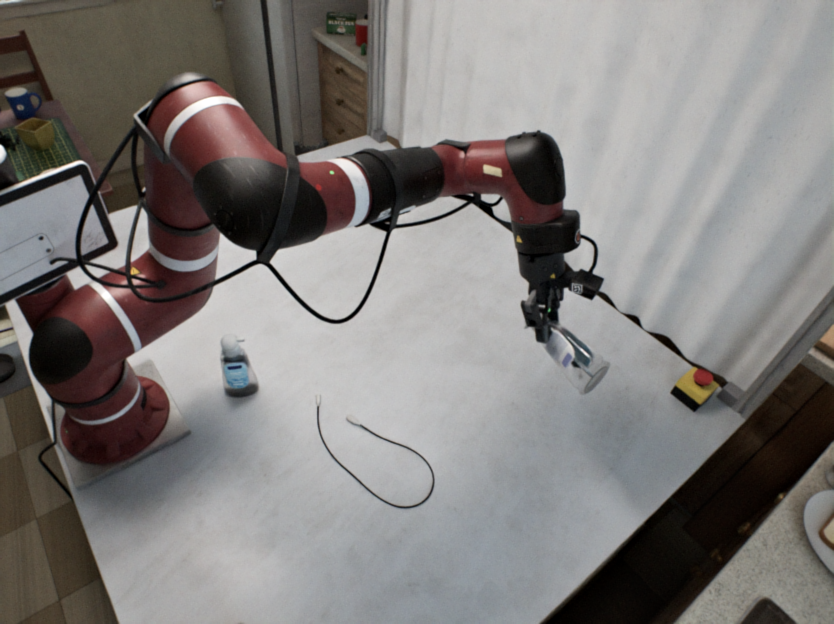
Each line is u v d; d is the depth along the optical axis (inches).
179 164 23.60
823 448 53.65
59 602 63.03
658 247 51.08
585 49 49.69
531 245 33.52
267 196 22.28
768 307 45.69
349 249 61.84
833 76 35.57
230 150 22.58
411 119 74.11
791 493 39.83
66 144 78.43
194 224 30.22
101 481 40.79
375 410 46.95
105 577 36.10
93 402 37.81
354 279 58.39
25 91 82.36
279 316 53.91
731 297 47.19
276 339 51.80
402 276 59.23
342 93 102.67
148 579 36.22
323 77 106.14
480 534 39.95
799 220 40.57
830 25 34.38
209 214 23.10
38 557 66.35
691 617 33.35
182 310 36.01
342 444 44.43
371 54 72.07
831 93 35.94
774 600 34.32
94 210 32.62
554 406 48.46
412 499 41.52
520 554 39.10
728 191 43.76
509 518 40.95
